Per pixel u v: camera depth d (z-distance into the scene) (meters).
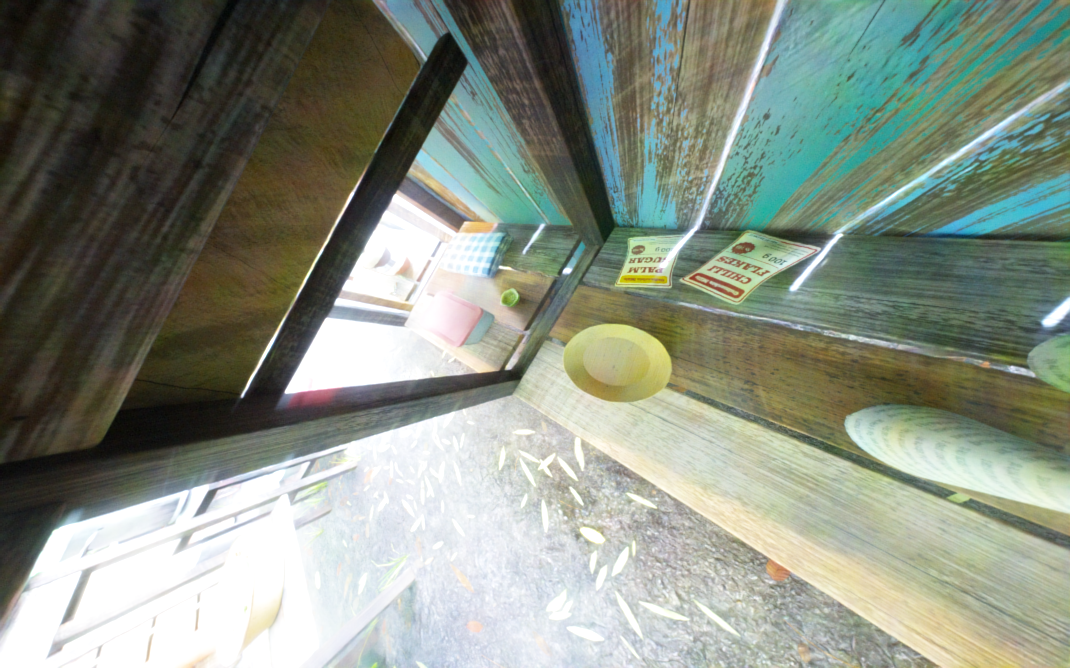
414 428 1.077
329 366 1.777
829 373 0.221
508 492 0.754
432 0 0.168
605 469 0.628
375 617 0.730
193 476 0.122
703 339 0.280
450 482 0.886
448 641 0.724
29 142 0.064
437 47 0.149
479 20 0.140
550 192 0.365
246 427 0.133
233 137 0.088
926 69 0.125
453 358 1.065
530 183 0.359
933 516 0.176
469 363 0.475
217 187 0.090
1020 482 0.126
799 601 0.415
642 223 0.365
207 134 0.084
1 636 0.513
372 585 0.950
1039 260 0.181
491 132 0.279
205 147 0.085
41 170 0.067
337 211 0.149
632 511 0.573
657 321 0.312
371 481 1.132
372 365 1.438
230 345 0.142
